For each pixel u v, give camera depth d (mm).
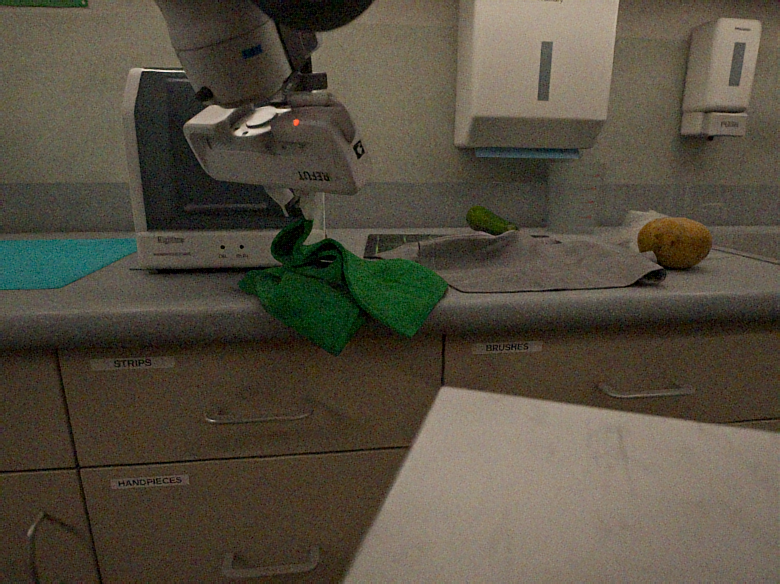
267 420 507
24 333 465
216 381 528
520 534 182
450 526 186
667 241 671
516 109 952
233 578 552
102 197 994
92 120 973
